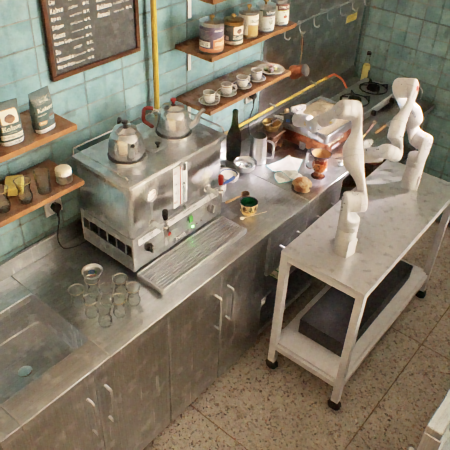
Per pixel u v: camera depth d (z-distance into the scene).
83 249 2.572
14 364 2.258
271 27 2.803
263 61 3.250
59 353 2.309
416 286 3.474
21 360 2.275
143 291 2.378
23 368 2.244
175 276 2.414
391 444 2.861
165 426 2.732
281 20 2.870
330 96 3.933
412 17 3.786
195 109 2.957
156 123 2.569
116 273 2.457
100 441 2.318
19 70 2.069
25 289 2.360
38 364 2.263
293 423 2.933
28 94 1.930
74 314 2.262
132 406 2.403
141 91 2.597
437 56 3.793
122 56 2.398
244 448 2.813
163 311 2.294
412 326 3.494
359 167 2.527
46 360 2.279
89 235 2.538
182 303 2.354
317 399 3.053
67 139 2.377
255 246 2.662
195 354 2.662
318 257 2.667
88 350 2.124
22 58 2.059
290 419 2.951
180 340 2.491
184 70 2.765
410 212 2.979
